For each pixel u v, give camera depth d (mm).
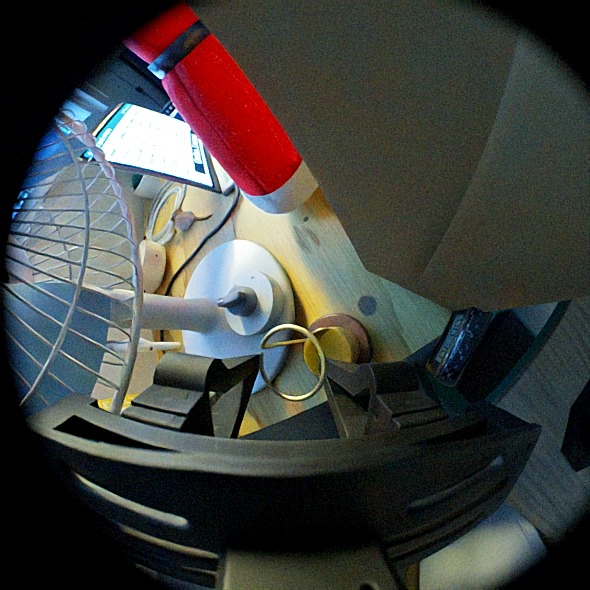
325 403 793
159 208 369
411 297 180
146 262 262
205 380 52
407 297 181
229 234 265
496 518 357
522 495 161
